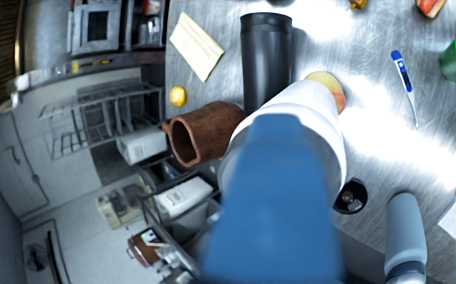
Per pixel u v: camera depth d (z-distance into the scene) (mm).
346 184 281
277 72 257
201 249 1970
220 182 91
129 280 1398
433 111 134
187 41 467
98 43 1188
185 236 1956
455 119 96
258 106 292
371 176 252
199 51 445
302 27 257
